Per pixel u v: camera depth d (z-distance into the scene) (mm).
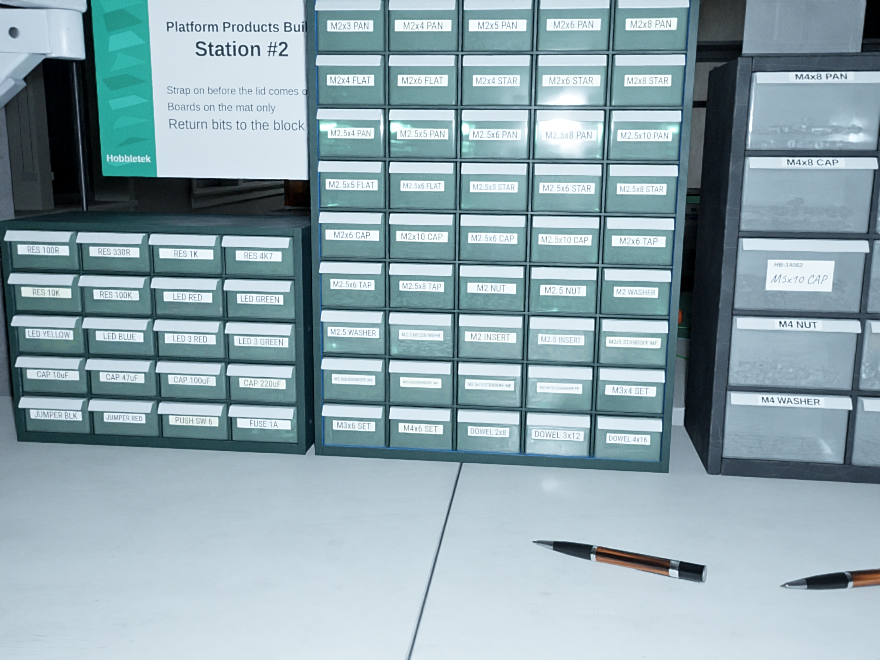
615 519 787
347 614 624
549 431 906
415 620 618
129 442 960
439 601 643
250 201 6673
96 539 739
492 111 845
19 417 969
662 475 893
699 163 9968
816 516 800
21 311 948
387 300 900
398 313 894
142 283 914
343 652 578
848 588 671
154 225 911
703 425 923
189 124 1052
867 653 587
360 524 770
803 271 847
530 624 614
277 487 851
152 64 1044
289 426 938
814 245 832
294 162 1046
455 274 887
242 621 614
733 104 830
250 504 811
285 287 899
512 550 724
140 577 675
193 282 910
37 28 951
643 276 856
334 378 921
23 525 765
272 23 1020
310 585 664
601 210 859
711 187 924
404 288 895
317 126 875
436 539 743
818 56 810
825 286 847
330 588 660
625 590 662
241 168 1055
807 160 821
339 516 786
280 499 823
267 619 617
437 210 877
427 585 669
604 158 849
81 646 584
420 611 632
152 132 1059
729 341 868
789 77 807
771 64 816
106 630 603
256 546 727
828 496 846
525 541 741
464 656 575
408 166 863
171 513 790
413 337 902
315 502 817
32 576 676
